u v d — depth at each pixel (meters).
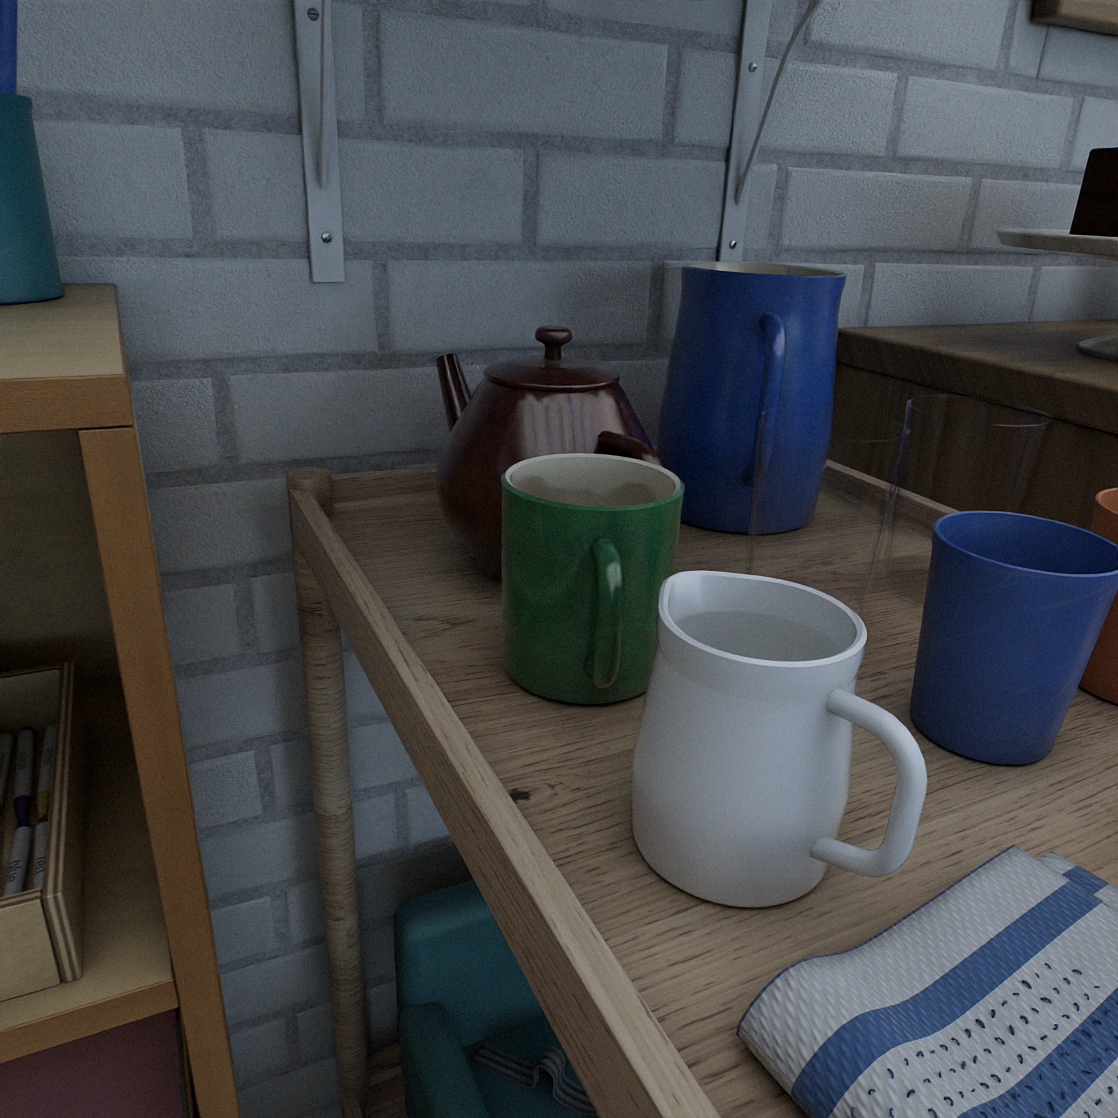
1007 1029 0.233
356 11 0.545
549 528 0.361
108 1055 0.652
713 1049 0.238
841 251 0.774
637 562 0.368
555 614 0.375
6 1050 0.371
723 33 0.653
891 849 0.251
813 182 0.732
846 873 0.302
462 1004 0.757
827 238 0.759
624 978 0.231
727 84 0.667
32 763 0.511
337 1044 0.797
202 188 0.546
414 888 0.830
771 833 0.269
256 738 0.703
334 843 0.703
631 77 0.634
